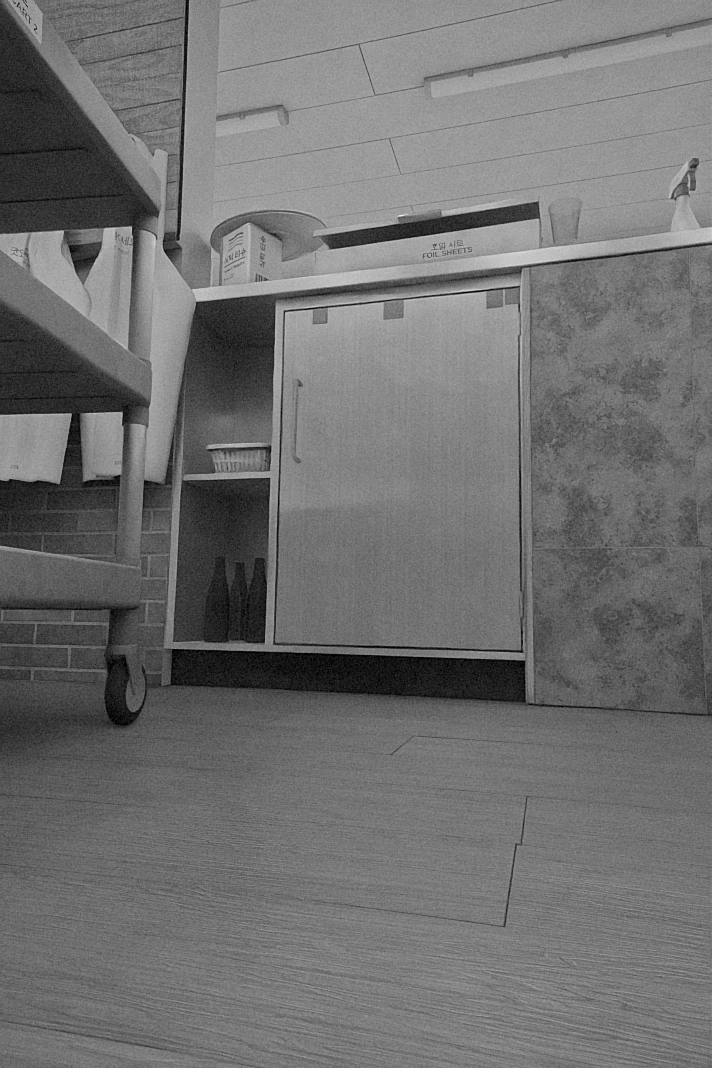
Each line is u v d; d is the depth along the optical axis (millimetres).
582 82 3288
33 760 809
